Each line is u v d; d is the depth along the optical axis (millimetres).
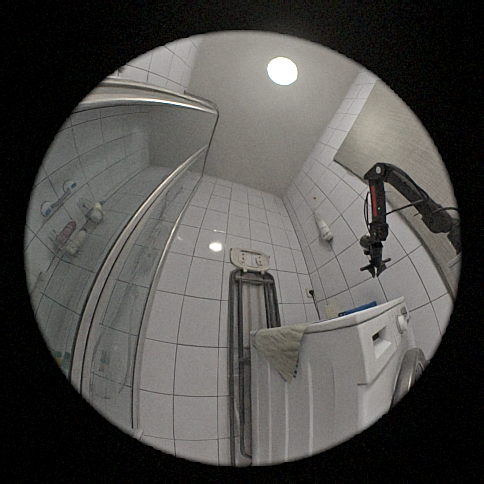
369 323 158
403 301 302
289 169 1391
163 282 618
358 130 545
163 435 166
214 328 577
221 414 317
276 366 280
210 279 728
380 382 93
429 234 234
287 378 226
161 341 452
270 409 240
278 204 1592
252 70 543
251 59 450
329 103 699
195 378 402
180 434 197
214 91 704
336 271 775
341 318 186
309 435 96
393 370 111
